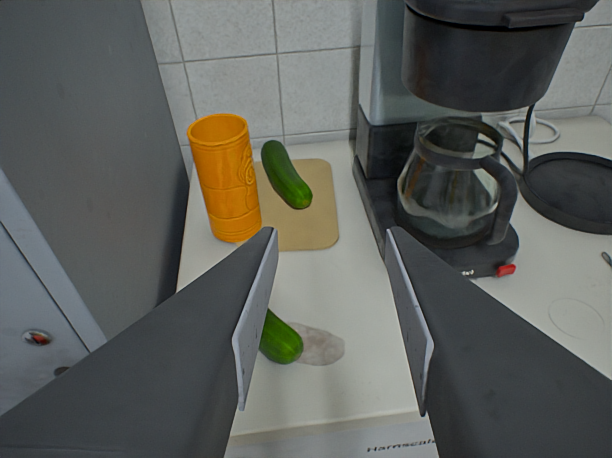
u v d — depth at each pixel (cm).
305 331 50.5
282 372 46.8
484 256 53.2
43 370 40.1
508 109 40.6
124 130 49.1
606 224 58.6
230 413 8.0
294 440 47.7
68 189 34.2
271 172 67.8
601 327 49.2
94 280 37.1
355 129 80.7
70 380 6.9
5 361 38.5
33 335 35.9
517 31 35.4
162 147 65.7
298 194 63.1
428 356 8.0
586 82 79.5
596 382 6.6
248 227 60.4
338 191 69.9
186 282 57.0
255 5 64.6
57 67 34.6
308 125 79.0
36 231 29.3
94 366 7.2
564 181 66.7
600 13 71.3
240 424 42.9
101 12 45.9
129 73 53.3
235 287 9.9
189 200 69.9
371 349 48.4
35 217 29.1
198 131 55.4
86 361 7.4
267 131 78.8
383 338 49.4
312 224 63.6
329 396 44.6
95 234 38.3
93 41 42.8
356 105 77.4
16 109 28.3
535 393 6.4
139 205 51.6
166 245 61.8
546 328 49.4
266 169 69.3
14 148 27.6
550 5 33.8
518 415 6.0
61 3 36.6
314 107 76.7
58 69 34.7
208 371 7.2
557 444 5.5
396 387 45.0
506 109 40.5
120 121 48.1
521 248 58.8
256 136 79.3
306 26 67.4
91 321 36.2
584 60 76.6
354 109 77.9
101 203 40.4
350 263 58.2
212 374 7.2
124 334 8.1
